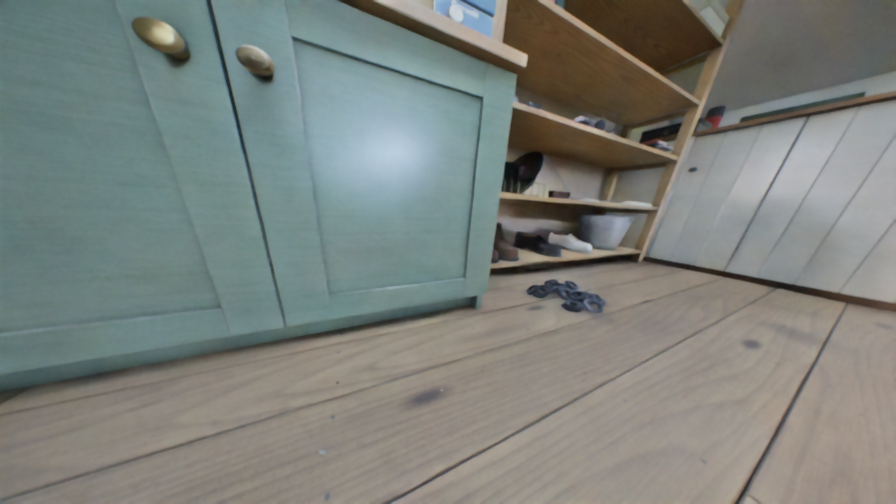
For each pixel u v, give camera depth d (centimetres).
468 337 46.3
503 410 29.9
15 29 19.6
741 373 39.4
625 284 86.5
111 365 33.0
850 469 24.7
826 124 78.3
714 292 82.2
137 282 28.4
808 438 28.0
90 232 25.3
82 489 20.1
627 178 136.7
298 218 33.0
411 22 30.2
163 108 24.1
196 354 37.3
